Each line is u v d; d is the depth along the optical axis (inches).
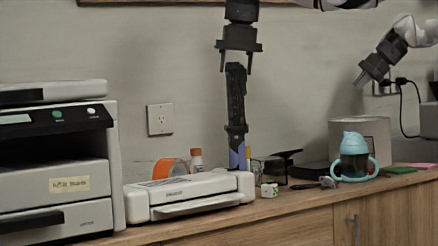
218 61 87.98
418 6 110.54
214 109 87.93
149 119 82.01
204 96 86.98
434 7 113.03
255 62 91.41
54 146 68.54
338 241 76.25
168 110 83.47
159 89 83.19
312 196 74.44
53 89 58.27
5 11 71.74
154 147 83.12
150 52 82.25
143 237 61.40
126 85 80.60
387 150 91.11
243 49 75.95
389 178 82.35
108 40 78.99
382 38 96.40
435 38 92.68
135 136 81.57
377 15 104.80
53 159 61.98
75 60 76.74
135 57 81.12
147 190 65.39
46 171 56.94
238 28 75.59
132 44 80.81
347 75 101.42
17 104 56.70
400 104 102.08
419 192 84.18
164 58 83.40
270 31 92.68
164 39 83.28
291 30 94.81
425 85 112.19
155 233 62.11
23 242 55.87
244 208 70.35
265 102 92.66
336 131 91.28
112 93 79.60
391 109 107.41
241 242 68.38
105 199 60.17
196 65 86.09
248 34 75.90
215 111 88.04
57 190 57.54
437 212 86.55
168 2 83.37
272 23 92.82
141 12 81.30
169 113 83.57
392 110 107.56
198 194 68.23
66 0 75.75
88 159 60.70
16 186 55.46
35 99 56.29
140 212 64.36
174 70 84.29
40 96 56.53
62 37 75.70
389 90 106.25
